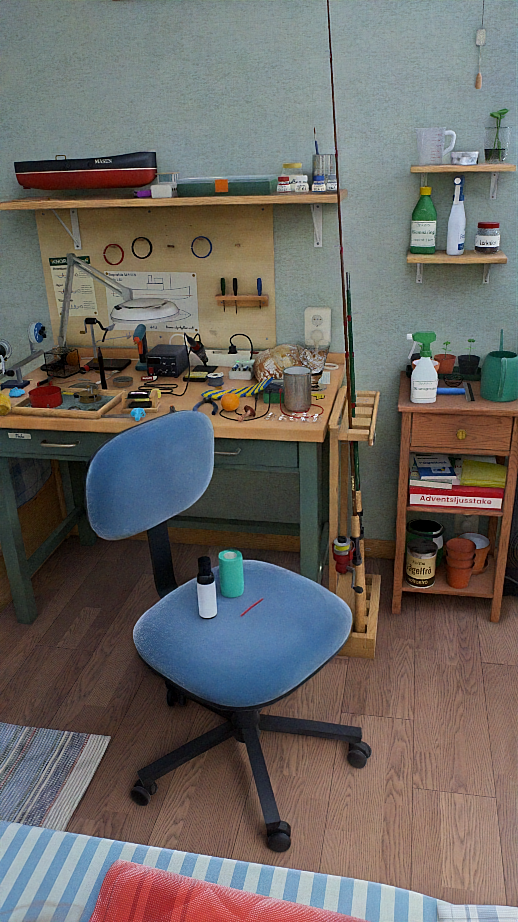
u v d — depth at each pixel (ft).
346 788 5.649
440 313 7.433
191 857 1.984
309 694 6.630
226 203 6.681
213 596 5.223
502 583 7.286
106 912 1.796
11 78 7.294
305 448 6.246
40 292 8.201
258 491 8.706
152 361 7.451
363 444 8.193
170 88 7.046
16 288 8.238
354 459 6.663
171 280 7.803
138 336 7.510
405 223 7.141
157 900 1.796
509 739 6.041
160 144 7.284
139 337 7.514
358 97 6.759
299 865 5.051
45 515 8.792
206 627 5.189
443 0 6.302
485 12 6.277
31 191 7.740
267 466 6.411
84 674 6.976
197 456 5.668
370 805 5.494
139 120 7.227
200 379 7.331
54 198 7.346
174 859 1.978
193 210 7.454
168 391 7.109
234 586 5.479
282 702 6.547
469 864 5.004
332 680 6.791
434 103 6.655
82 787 5.705
